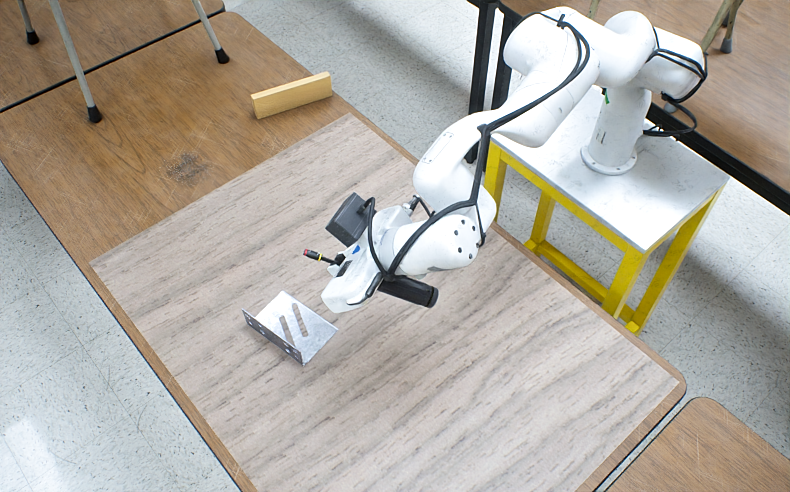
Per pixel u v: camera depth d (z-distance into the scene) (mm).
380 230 1053
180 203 1490
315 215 1470
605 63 1039
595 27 1055
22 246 2340
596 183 1491
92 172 1544
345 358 1263
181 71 1759
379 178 1536
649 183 1491
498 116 937
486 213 957
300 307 1327
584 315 1322
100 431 1945
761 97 1709
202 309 1326
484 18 2067
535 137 957
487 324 1309
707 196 1471
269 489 1119
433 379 1239
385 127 2704
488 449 1161
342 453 1155
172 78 1742
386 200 1497
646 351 1276
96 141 1603
